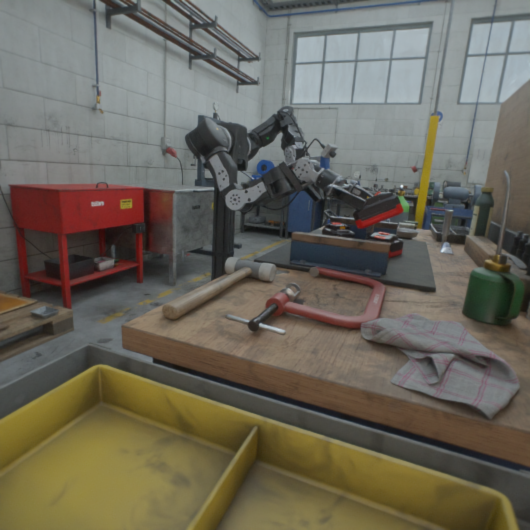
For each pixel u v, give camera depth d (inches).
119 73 132.99
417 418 15.12
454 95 210.03
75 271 106.53
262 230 266.33
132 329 20.35
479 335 22.23
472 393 15.61
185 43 153.76
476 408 14.75
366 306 24.91
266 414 14.21
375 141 231.44
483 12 197.20
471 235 50.79
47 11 104.88
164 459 12.77
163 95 157.41
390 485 11.25
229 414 13.24
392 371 17.43
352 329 22.06
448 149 216.75
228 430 13.29
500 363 17.28
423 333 20.05
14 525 10.10
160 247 127.53
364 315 23.05
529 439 13.62
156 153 159.02
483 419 14.19
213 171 40.61
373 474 11.43
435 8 205.05
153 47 147.21
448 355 17.49
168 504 11.04
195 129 40.74
